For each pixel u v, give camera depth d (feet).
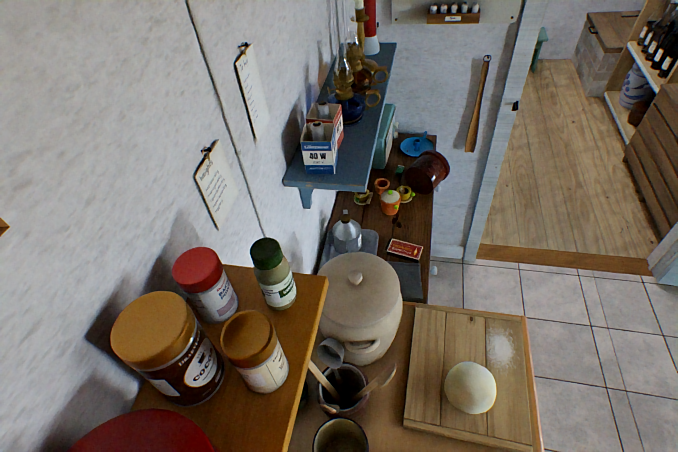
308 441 2.965
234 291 1.822
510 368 3.122
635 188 8.327
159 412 1.192
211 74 1.847
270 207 2.798
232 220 2.226
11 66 0.978
